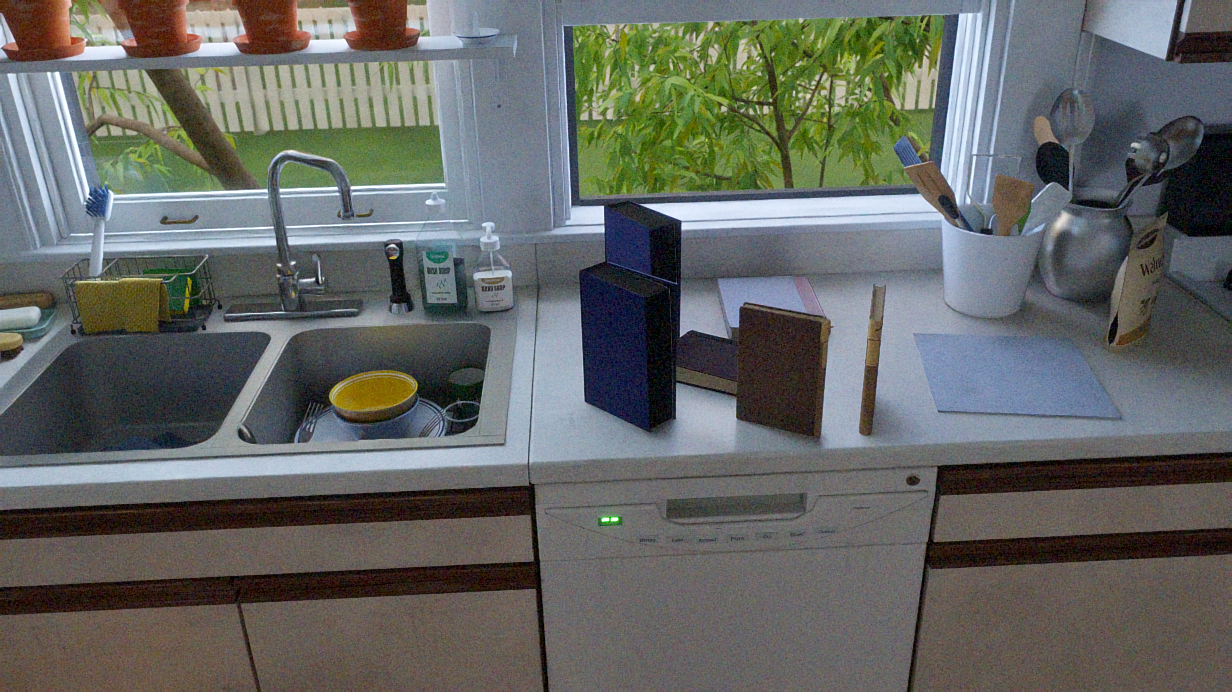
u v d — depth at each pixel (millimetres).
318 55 1708
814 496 1532
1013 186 1663
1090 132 1845
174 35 1711
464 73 1874
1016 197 1681
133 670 1612
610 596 1601
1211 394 1596
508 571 1558
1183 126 1797
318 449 1499
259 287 2015
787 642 1660
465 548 1542
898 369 1691
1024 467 1524
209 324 1898
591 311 1528
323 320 1904
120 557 1517
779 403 1511
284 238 1865
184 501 1489
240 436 1559
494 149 1919
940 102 2096
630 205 1794
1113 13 1770
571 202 2149
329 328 1877
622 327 1486
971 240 1791
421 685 1656
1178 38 1594
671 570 1584
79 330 1862
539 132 1909
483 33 1788
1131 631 1682
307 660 1621
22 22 1671
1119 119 1973
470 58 1722
